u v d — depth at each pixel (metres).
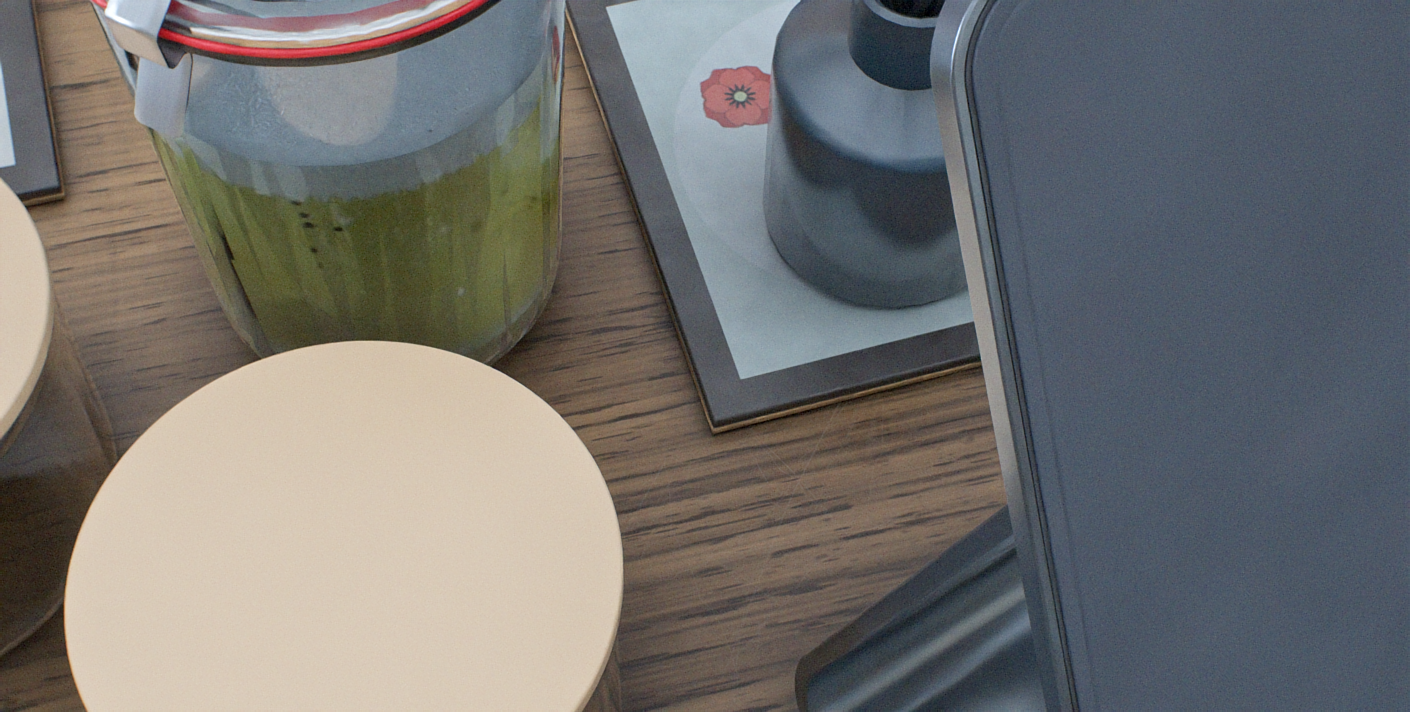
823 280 0.517
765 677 0.473
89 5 0.576
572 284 0.531
